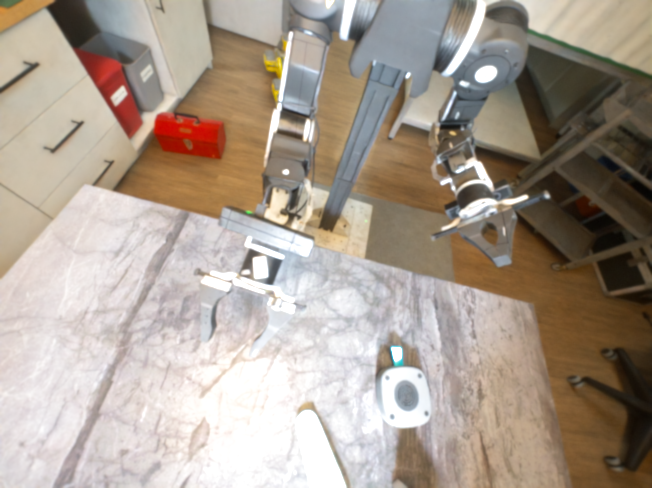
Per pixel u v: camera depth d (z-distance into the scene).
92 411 0.438
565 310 1.678
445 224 1.793
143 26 1.341
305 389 0.519
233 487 0.432
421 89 0.450
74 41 1.475
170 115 1.497
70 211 0.581
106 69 1.199
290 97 0.463
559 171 1.523
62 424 0.423
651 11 1.202
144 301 0.530
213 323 0.372
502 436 0.558
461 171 0.474
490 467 0.526
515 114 2.257
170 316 0.528
